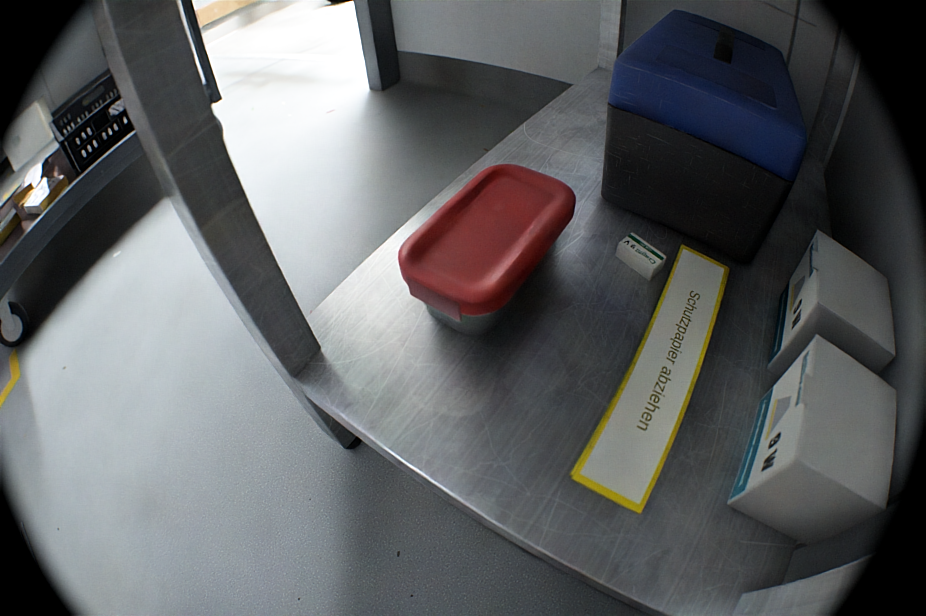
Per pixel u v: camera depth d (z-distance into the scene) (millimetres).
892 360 230
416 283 337
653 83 333
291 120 1097
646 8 643
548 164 525
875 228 329
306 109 1131
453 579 427
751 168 324
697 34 415
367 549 452
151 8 131
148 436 545
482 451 317
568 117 601
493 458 313
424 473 310
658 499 279
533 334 376
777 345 323
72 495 471
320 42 1592
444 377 357
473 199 390
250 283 283
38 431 542
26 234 601
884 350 217
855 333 236
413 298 409
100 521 451
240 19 2163
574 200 377
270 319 315
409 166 886
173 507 478
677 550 253
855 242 392
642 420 314
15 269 605
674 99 331
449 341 378
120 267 799
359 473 511
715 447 296
